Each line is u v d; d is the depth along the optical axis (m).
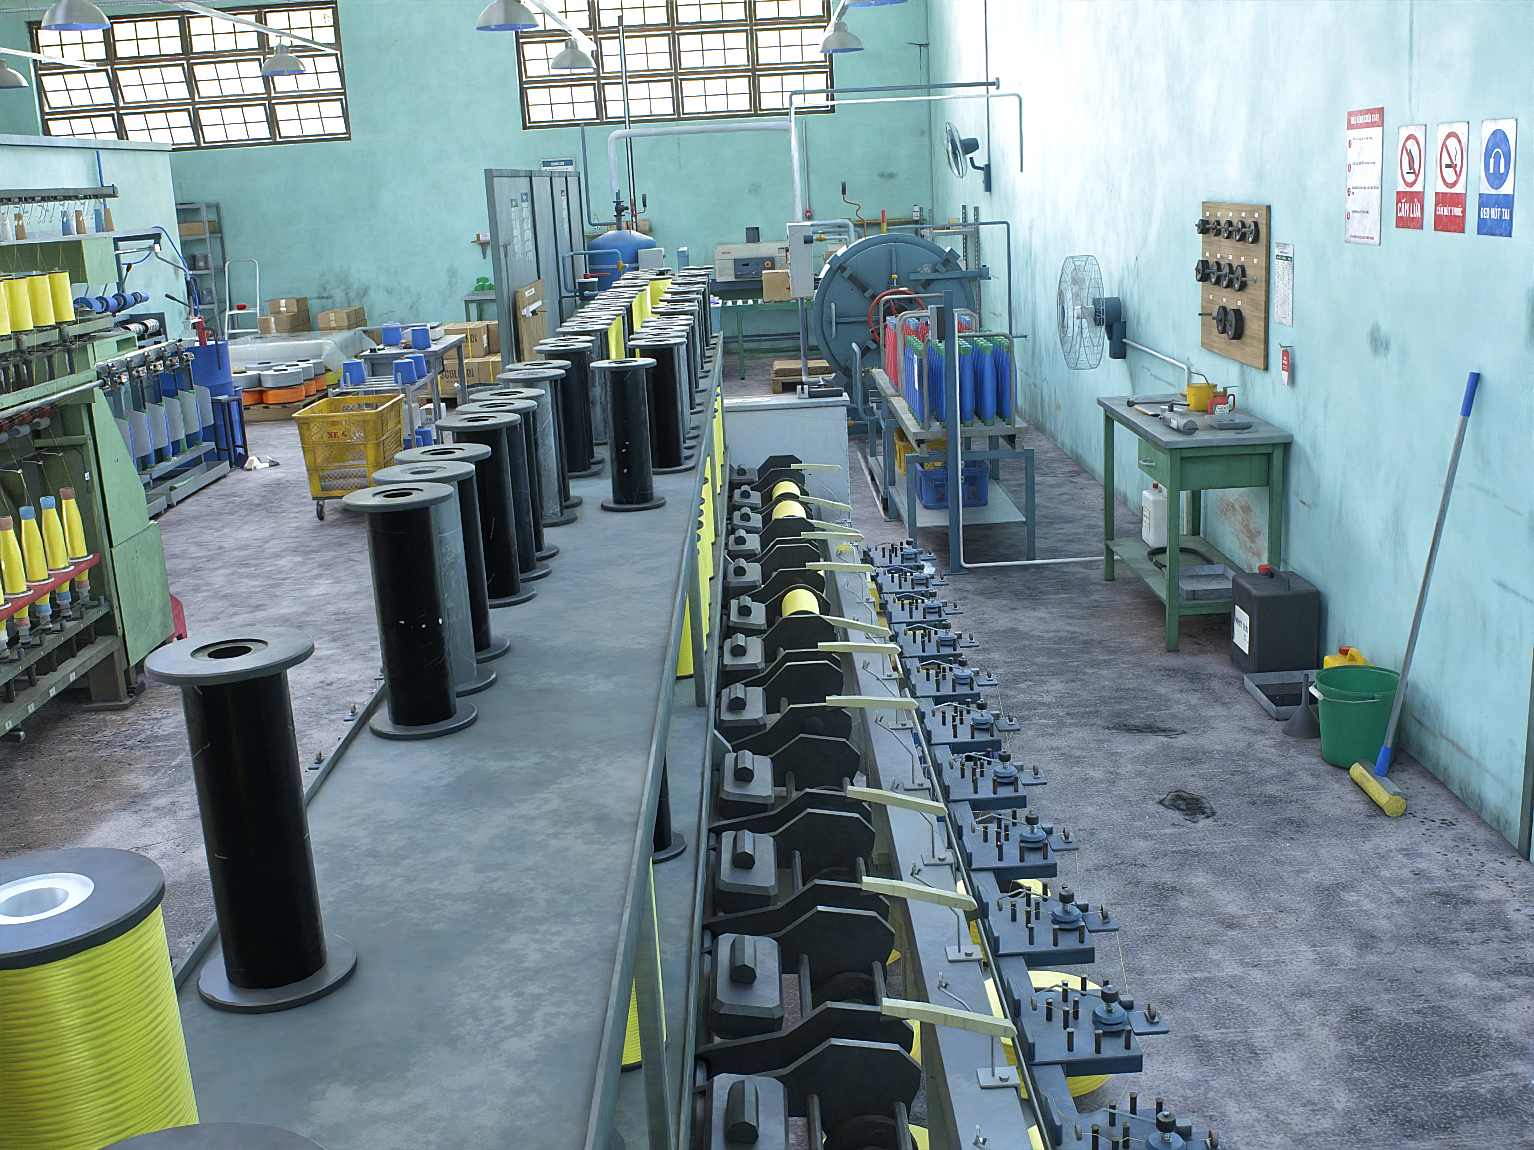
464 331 13.926
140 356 9.992
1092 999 1.895
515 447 1.603
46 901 0.514
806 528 3.381
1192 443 5.775
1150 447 6.105
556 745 1.143
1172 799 4.615
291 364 14.132
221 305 16.435
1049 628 6.375
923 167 16.598
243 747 0.764
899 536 8.104
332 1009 0.784
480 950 0.839
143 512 6.243
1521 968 3.548
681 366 2.440
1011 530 8.110
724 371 15.387
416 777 1.094
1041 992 1.852
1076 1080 3.021
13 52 14.202
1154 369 7.772
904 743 2.483
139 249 10.285
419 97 16.281
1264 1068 3.222
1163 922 3.873
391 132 16.360
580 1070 0.719
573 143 16.441
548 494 1.885
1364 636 5.185
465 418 1.532
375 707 1.248
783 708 2.330
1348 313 5.162
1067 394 10.017
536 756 1.123
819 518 4.320
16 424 5.417
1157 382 7.728
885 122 16.473
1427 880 4.009
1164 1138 1.570
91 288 10.505
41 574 5.382
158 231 10.533
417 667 1.171
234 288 16.713
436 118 16.338
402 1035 0.756
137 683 6.099
